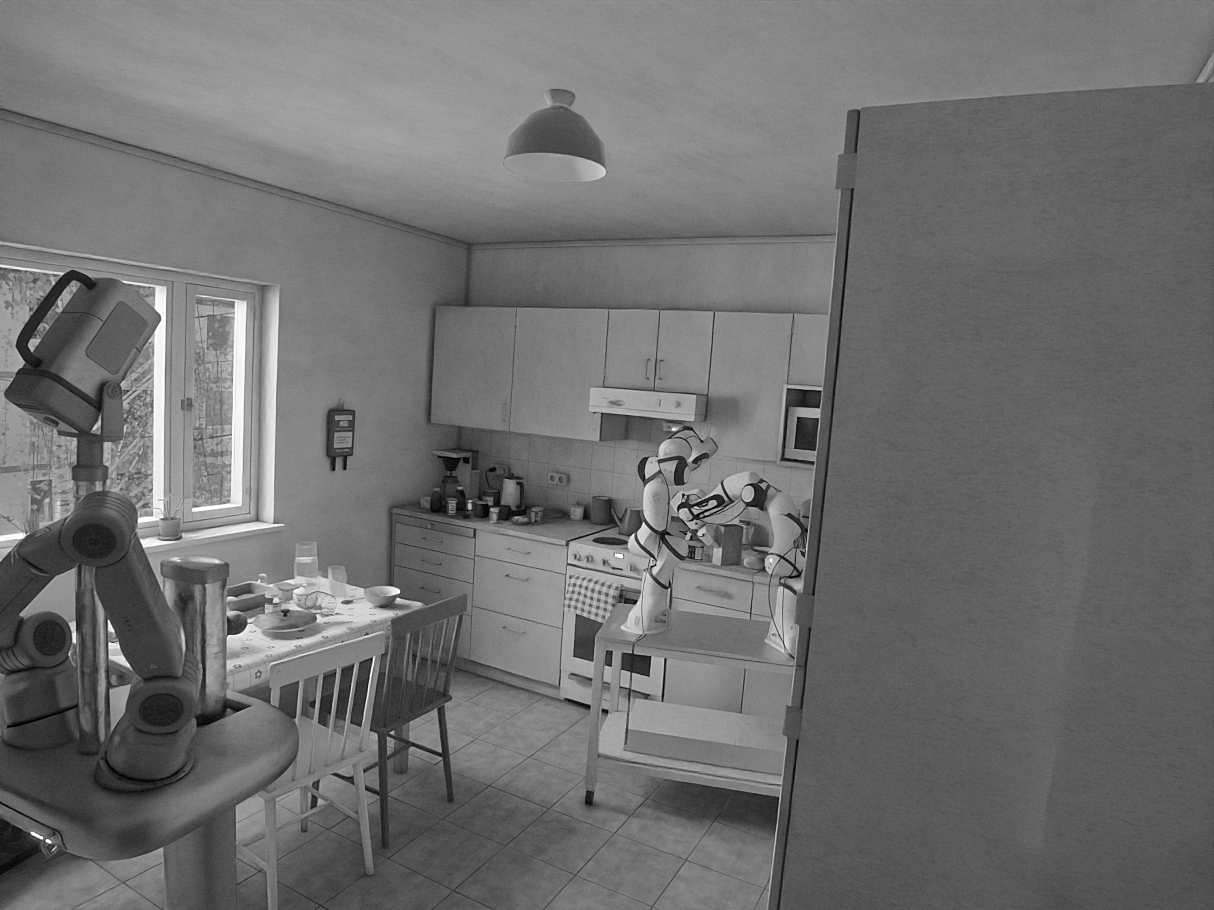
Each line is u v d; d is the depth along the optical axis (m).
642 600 3.053
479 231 4.367
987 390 0.905
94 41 1.908
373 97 2.246
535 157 2.266
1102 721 0.865
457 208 3.771
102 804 1.190
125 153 2.901
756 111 2.155
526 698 4.053
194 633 1.478
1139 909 0.855
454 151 2.771
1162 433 0.823
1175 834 0.835
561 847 2.772
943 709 0.949
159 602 1.193
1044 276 0.868
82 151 2.760
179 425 3.364
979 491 0.915
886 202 0.945
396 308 4.327
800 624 1.030
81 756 1.316
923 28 1.579
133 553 1.134
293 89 2.211
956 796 0.947
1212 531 0.805
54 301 1.199
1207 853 0.820
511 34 1.763
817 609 1.018
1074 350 0.859
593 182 3.090
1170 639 0.829
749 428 3.704
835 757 1.017
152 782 1.242
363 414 4.194
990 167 0.887
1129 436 0.838
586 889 2.548
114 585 1.130
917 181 0.927
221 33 1.835
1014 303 0.885
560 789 3.172
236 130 2.651
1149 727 0.843
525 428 4.321
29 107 2.475
